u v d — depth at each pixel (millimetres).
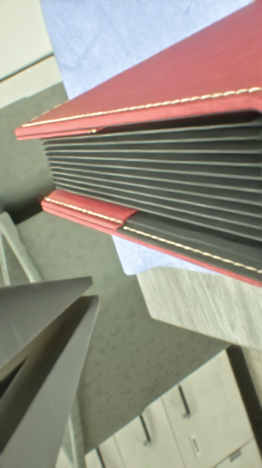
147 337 1740
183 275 805
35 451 154
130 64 729
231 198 189
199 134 197
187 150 201
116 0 706
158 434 2878
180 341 1845
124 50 730
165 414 2887
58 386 162
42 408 157
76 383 167
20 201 1742
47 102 1863
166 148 214
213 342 1945
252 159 178
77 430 1755
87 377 1689
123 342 1698
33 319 158
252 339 714
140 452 2855
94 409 1775
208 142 198
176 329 1791
